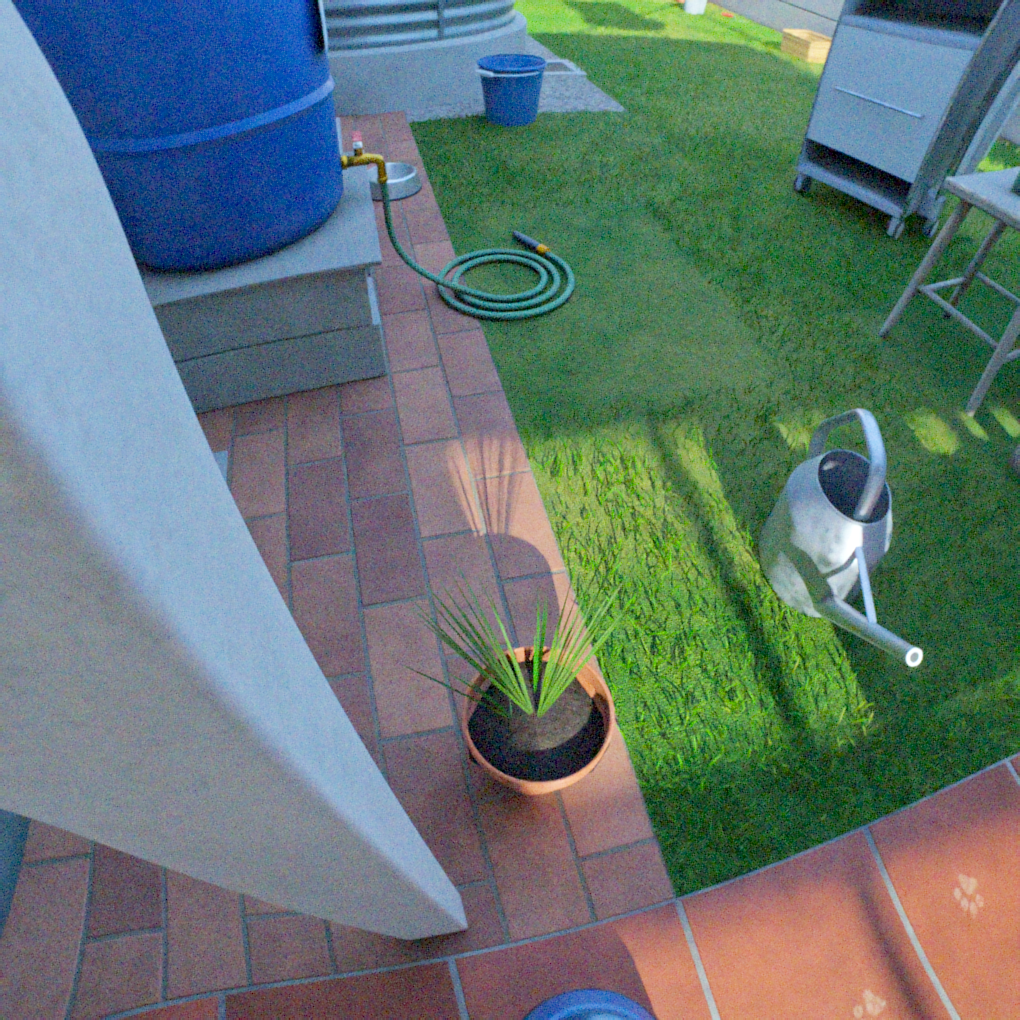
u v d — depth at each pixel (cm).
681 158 220.6
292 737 13.9
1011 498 119.6
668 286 160.8
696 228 183.0
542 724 76.9
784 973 68.4
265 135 96.0
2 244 5.1
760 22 440.8
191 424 10.8
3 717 9.1
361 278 115.2
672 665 96.6
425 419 127.8
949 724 89.2
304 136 102.6
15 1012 63.6
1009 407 138.9
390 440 124.1
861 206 206.8
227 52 82.8
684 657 97.4
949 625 100.6
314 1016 64.6
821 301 161.4
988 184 117.5
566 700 79.1
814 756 87.2
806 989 67.0
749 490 118.5
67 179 6.4
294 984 66.9
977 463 125.7
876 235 191.1
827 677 95.1
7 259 5.1
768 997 66.6
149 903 71.2
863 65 163.4
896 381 141.7
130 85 81.7
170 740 11.0
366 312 121.4
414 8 222.6
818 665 96.4
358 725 89.6
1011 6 140.4
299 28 89.8
